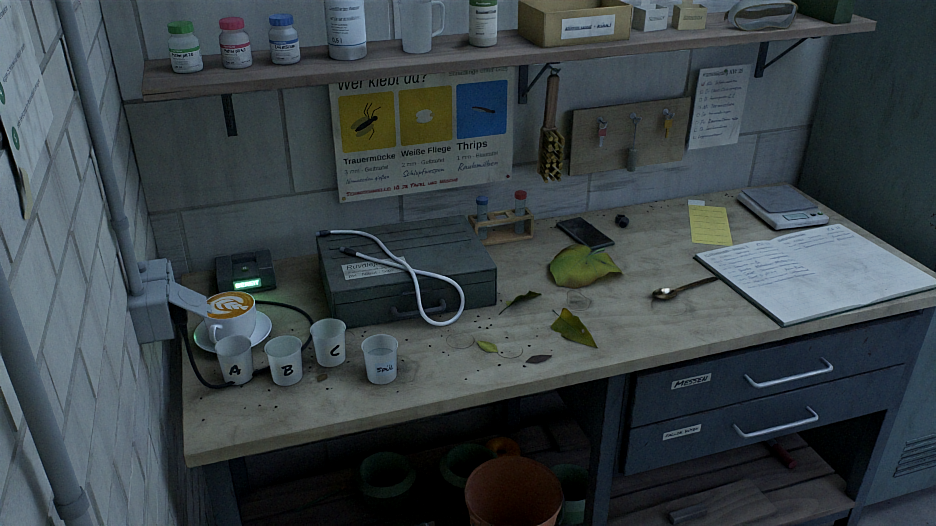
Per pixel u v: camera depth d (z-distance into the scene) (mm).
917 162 1799
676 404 1585
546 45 1566
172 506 1351
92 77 1258
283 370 1379
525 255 1809
